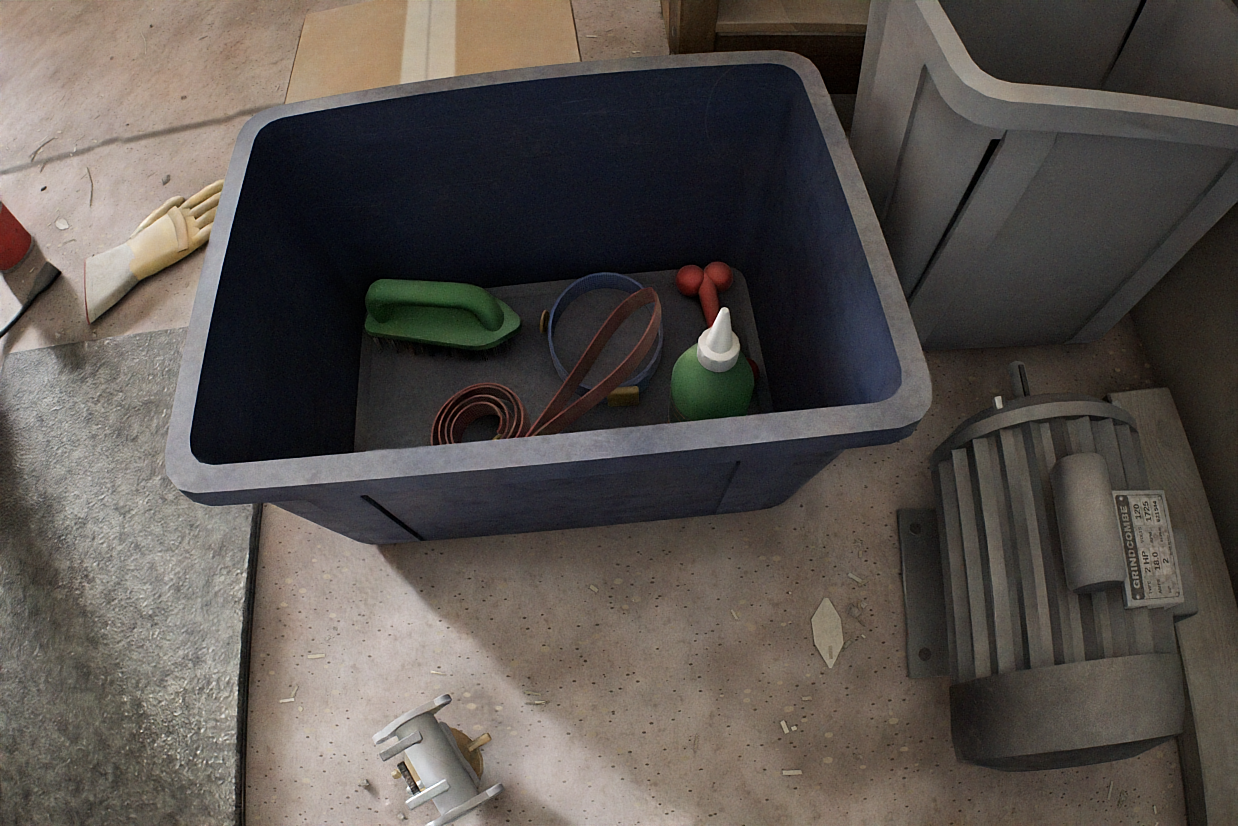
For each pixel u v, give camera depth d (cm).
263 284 57.7
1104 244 56.0
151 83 104.3
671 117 63.0
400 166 64.9
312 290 66.8
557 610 65.3
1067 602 45.6
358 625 65.3
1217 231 59.6
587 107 61.5
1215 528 60.6
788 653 62.6
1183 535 50.9
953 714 51.2
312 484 43.6
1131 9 56.3
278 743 60.5
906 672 61.1
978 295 63.8
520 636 64.4
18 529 69.0
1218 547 59.7
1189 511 61.7
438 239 73.0
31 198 94.7
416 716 54.2
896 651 62.0
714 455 44.4
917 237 57.1
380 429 73.5
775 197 67.0
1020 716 44.1
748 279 77.5
